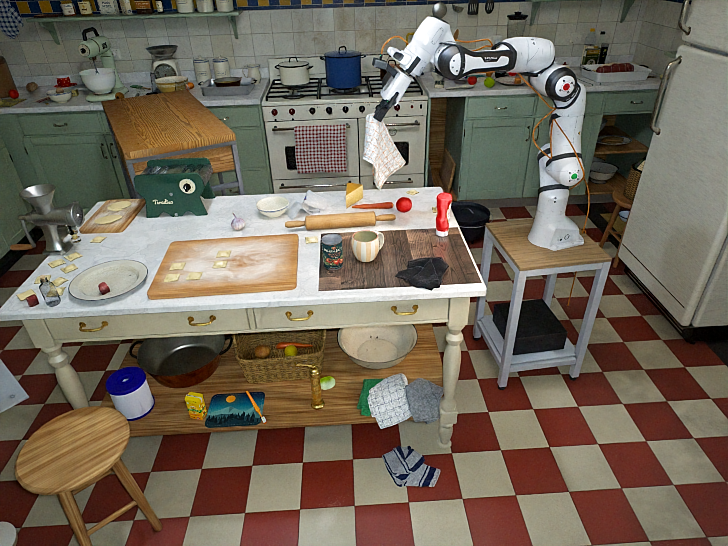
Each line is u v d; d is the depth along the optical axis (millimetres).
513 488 1899
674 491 1867
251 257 1714
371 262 1705
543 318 2338
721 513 1792
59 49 3635
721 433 2079
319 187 3647
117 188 3547
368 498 1872
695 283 2330
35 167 3432
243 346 2173
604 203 3905
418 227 1909
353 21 3641
